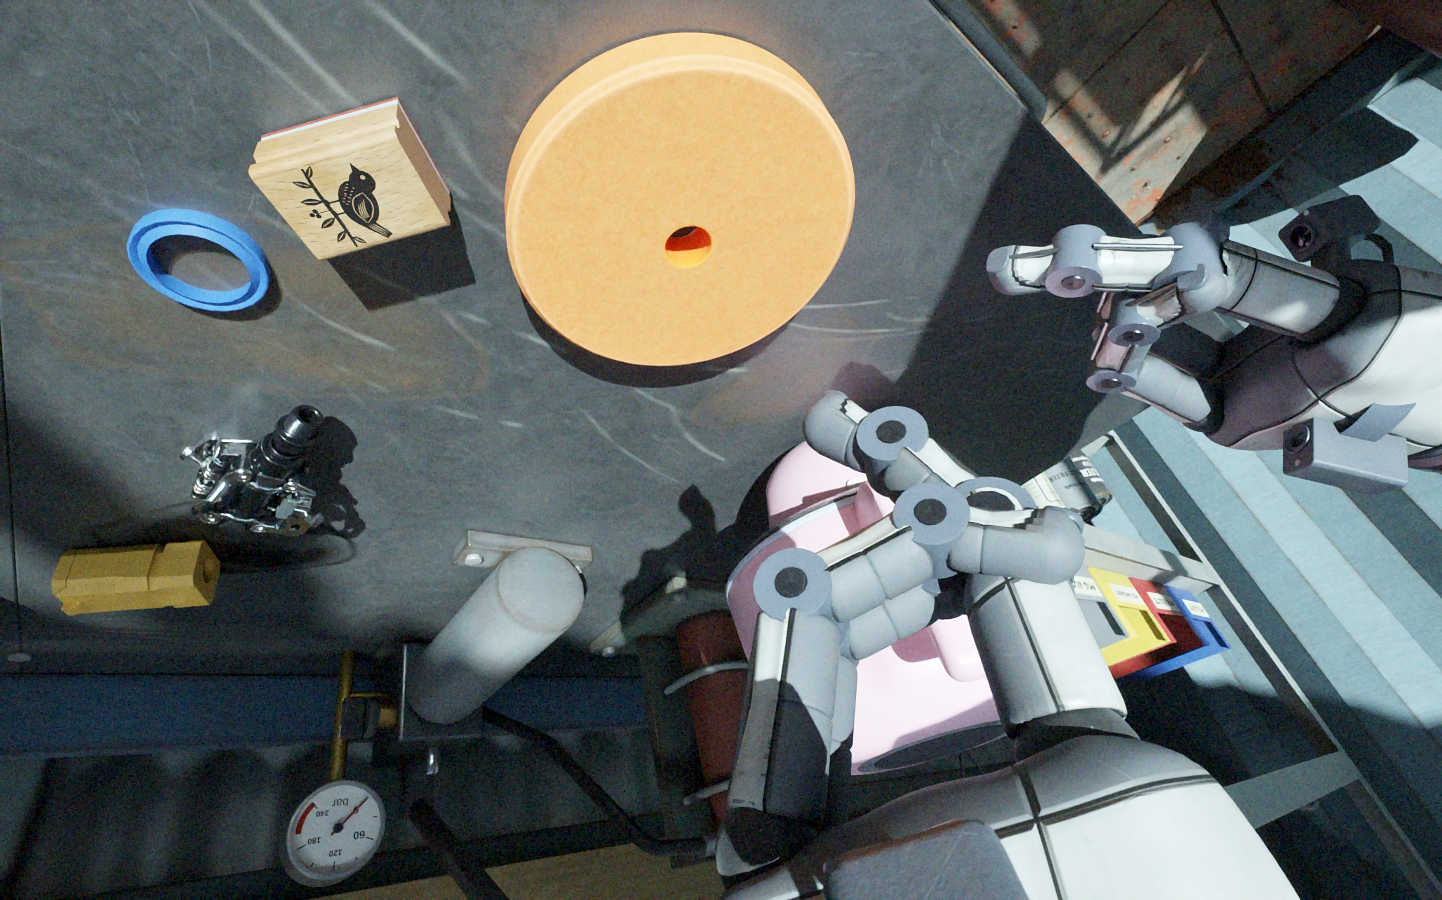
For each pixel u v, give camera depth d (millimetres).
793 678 128
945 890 57
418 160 229
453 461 396
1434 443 230
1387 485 228
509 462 409
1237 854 95
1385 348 208
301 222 230
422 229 242
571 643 678
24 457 322
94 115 213
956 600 155
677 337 320
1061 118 1339
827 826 133
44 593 415
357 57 216
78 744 484
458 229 273
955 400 461
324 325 298
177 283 263
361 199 228
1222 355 274
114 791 542
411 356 323
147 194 236
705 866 710
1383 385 215
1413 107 1301
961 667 256
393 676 576
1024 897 55
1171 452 1474
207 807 568
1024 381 460
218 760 591
